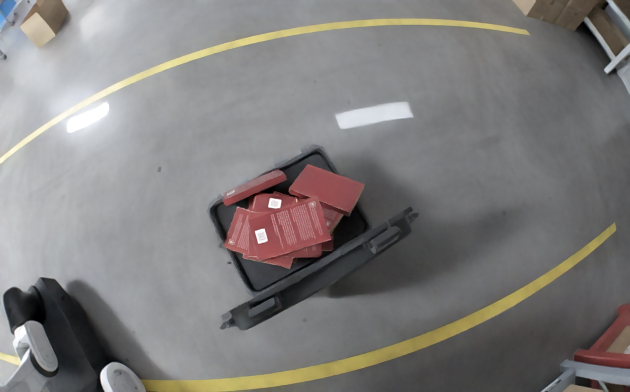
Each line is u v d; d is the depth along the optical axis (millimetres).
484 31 1295
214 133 1063
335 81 1136
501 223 988
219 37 1211
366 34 1223
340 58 1173
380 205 999
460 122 1102
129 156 1035
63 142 1057
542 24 1416
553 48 1337
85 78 1172
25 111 1134
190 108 1095
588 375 596
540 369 809
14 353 699
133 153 1038
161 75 1149
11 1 1450
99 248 925
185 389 797
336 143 1058
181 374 814
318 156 911
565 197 1026
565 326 857
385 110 1103
